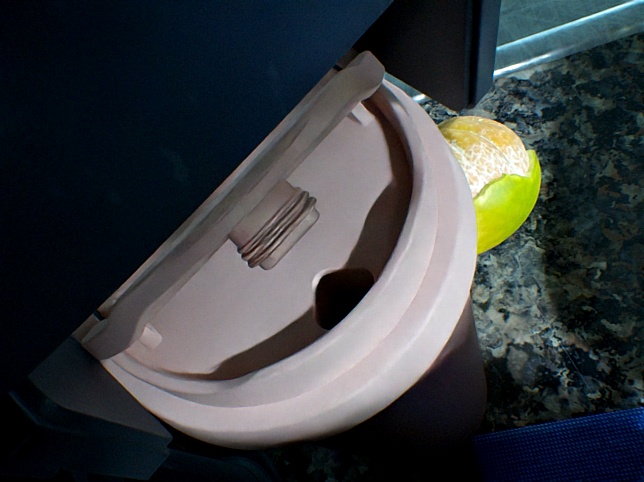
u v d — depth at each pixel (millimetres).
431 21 109
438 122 358
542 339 296
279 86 51
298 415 127
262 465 308
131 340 107
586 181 319
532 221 319
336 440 172
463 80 116
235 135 50
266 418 129
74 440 83
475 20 105
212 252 108
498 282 312
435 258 132
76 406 84
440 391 181
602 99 334
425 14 109
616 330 289
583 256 305
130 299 101
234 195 94
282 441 134
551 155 330
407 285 124
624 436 269
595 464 268
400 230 129
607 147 323
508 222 274
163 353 134
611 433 271
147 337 135
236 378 122
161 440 107
